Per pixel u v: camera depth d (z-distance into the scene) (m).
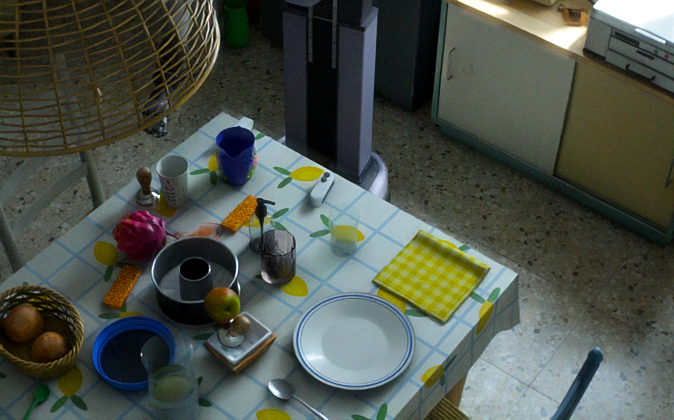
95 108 3.927
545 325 3.238
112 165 3.704
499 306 2.355
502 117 3.583
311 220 2.477
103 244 2.404
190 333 2.229
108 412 2.076
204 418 2.076
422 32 3.665
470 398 3.037
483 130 3.676
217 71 4.101
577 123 3.410
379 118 3.921
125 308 2.271
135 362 2.161
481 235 3.507
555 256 3.447
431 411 2.467
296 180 2.572
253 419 2.078
